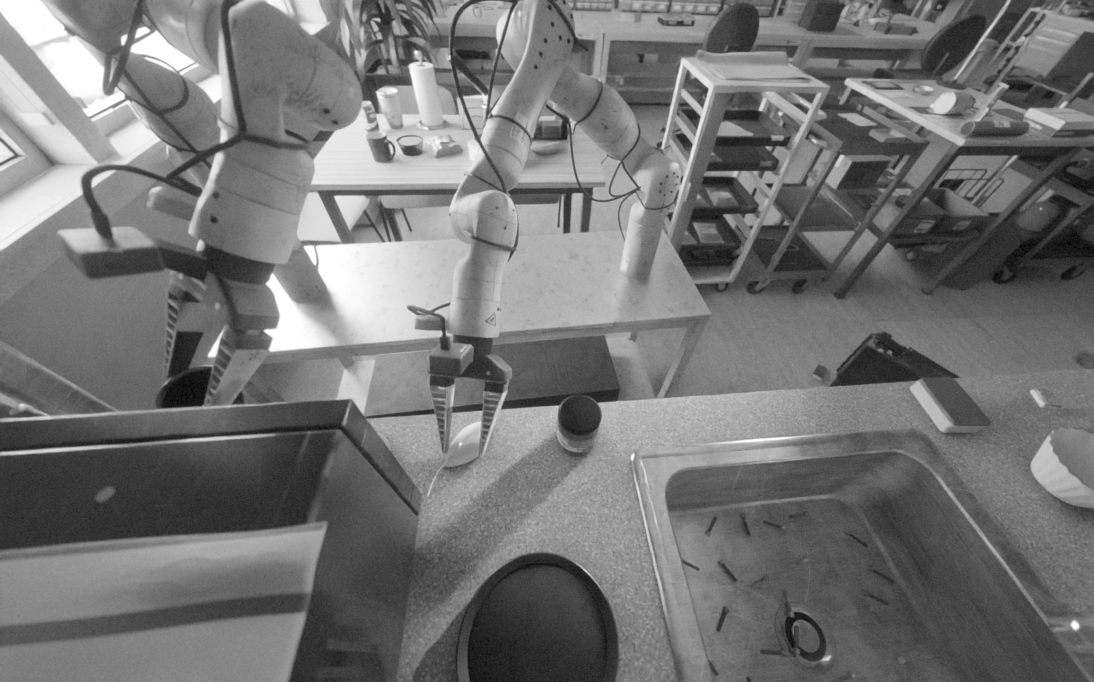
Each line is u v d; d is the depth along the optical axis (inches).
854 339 79.83
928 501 23.69
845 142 60.12
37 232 40.12
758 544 26.44
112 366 47.73
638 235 38.81
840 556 26.17
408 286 40.52
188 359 16.07
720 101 54.88
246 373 14.69
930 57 121.98
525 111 21.20
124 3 15.90
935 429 25.44
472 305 20.48
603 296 40.84
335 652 11.20
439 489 21.44
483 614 17.27
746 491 26.57
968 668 21.68
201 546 9.61
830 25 130.10
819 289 90.19
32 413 14.27
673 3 138.78
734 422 25.11
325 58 12.93
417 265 42.89
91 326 45.66
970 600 21.56
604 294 41.06
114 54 16.81
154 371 53.04
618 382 54.58
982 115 62.86
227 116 12.47
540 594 17.86
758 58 60.85
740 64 60.29
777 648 22.71
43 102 43.57
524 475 22.17
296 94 12.66
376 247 44.73
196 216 13.06
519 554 19.48
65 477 10.87
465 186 21.44
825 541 26.76
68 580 9.21
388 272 41.88
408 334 36.10
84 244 10.89
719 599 24.21
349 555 12.33
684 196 65.94
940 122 66.12
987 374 75.11
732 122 68.83
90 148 48.10
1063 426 26.04
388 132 68.36
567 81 26.17
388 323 36.91
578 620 17.28
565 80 26.11
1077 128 62.66
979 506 21.99
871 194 89.20
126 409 49.12
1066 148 65.27
